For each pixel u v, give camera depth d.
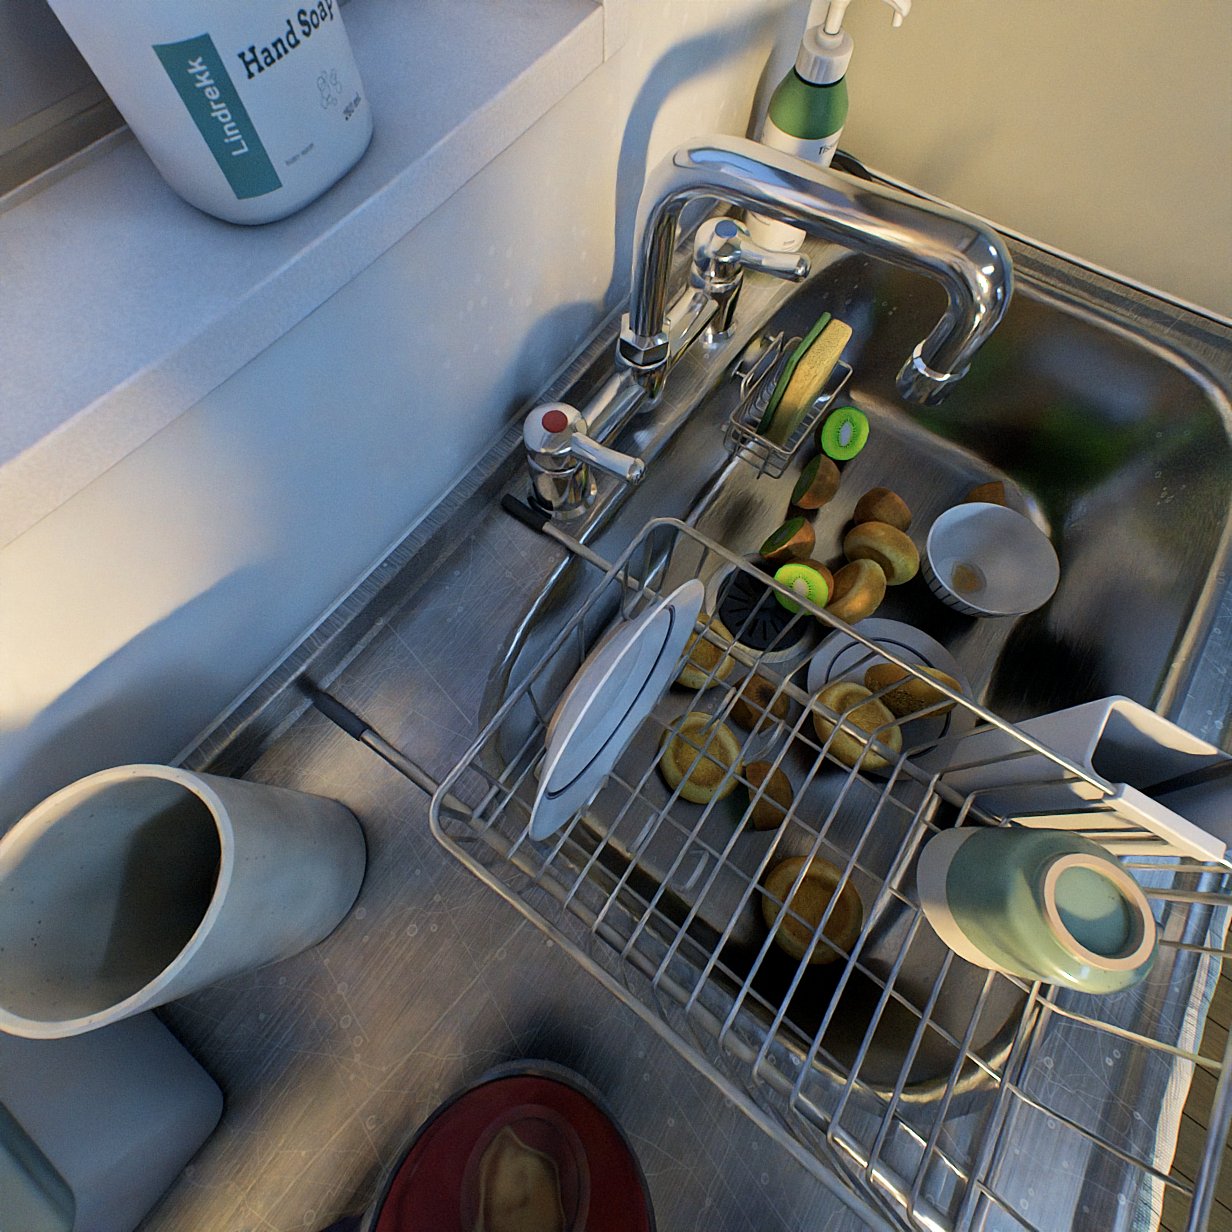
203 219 0.239
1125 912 0.275
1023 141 0.507
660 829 0.534
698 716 0.537
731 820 0.539
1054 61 0.466
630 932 0.345
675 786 0.520
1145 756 0.326
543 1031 0.327
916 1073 0.342
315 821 0.302
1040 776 0.318
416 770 0.366
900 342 0.636
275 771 0.372
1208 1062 0.253
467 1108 0.292
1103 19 0.439
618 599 0.601
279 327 0.244
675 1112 0.317
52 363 0.212
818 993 0.472
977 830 0.328
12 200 0.236
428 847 0.358
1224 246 0.488
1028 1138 0.319
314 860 0.288
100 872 0.269
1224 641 0.421
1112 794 0.281
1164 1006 0.337
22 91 0.230
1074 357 0.561
